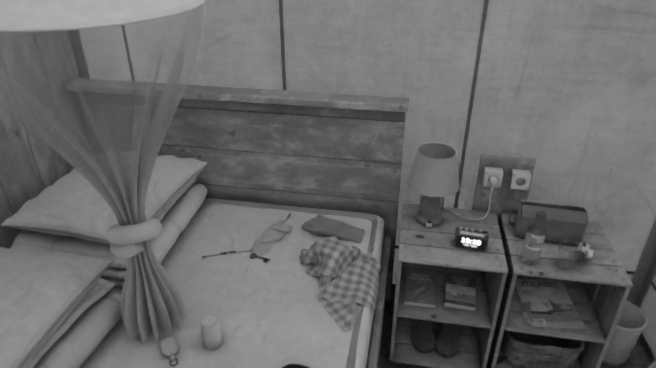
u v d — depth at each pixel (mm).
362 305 1724
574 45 1854
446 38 1932
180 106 2190
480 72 1971
